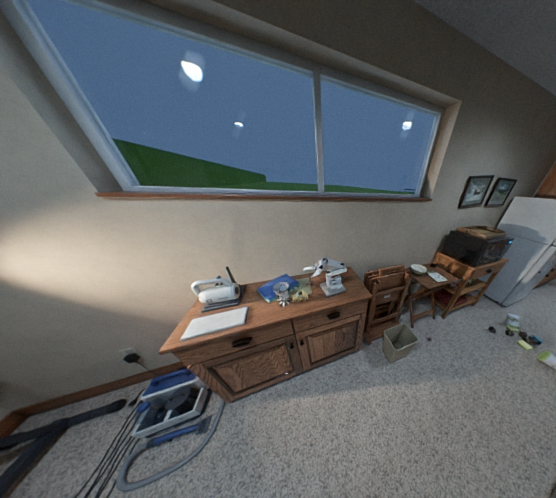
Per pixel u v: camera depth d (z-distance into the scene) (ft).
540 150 5.258
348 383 3.901
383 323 5.525
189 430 2.934
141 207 2.268
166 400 3.147
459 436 3.163
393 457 2.875
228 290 2.719
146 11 1.760
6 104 1.545
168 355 3.663
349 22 2.153
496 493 2.588
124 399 3.320
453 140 3.743
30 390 2.903
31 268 2.151
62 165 1.840
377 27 2.283
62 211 2.009
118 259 2.457
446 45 2.725
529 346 5.005
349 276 3.942
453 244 5.256
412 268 4.975
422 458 2.882
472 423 3.350
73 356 2.897
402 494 2.534
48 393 3.052
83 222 2.125
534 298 7.471
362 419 3.317
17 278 2.147
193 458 2.749
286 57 2.325
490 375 4.242
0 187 1.756
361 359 4.451
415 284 6.524
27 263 2.114
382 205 3.888
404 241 4.890
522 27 2.576
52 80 1.750
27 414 3.056
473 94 3.362
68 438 2.879
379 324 5.476
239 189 2.908
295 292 3.253
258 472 2.653
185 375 3.244
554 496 2.285
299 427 3.162
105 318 2.791
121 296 2.719
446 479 2.687
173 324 3.334
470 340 5.199
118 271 2.532
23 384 2.810
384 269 4.106
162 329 3.296
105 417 3.148
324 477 2.642
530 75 3.611
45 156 1.768
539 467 2.857
